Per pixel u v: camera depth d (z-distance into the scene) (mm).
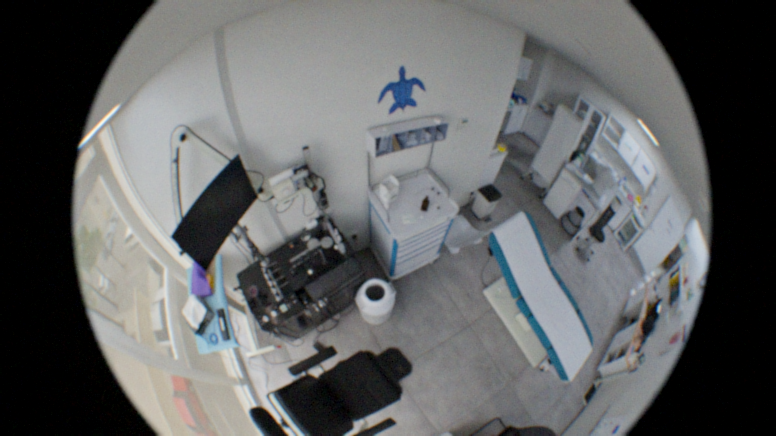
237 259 1653
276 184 1196
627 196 2487
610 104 2354
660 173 1457
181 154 798
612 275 2456
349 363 1317
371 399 1150
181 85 529
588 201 3579
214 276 1322
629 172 2513
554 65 3277
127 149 403
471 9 930
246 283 1472
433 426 1451
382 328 2151
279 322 1383
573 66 2783
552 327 1527
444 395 1693
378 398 1159
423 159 2002
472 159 2392
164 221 940
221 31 481
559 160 2932
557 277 1860
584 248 2828
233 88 795
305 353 1900
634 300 1719
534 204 3350
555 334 1481
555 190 2997
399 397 1181
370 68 1134
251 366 1674
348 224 2168
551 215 3228
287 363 1795
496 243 1869
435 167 2176
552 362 1366
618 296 2169
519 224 1989
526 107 4164
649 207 2041
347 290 1857
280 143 1219
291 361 1818
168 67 370
